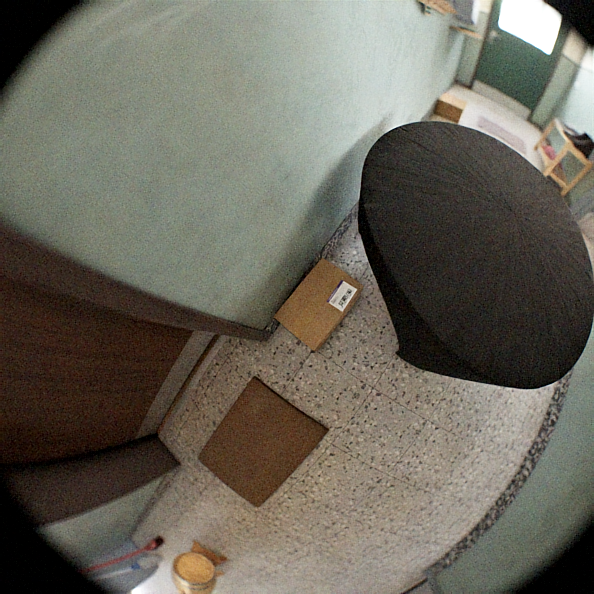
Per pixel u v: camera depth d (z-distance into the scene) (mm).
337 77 303
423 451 602
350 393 736
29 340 152
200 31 88
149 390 607
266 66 188
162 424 766
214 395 796
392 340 778
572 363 231
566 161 738
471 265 368
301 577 368
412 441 627
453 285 362
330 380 763
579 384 363
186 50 99
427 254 391
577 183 622
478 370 301
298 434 692
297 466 643
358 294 741
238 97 199
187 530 513
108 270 183
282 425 712
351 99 393
